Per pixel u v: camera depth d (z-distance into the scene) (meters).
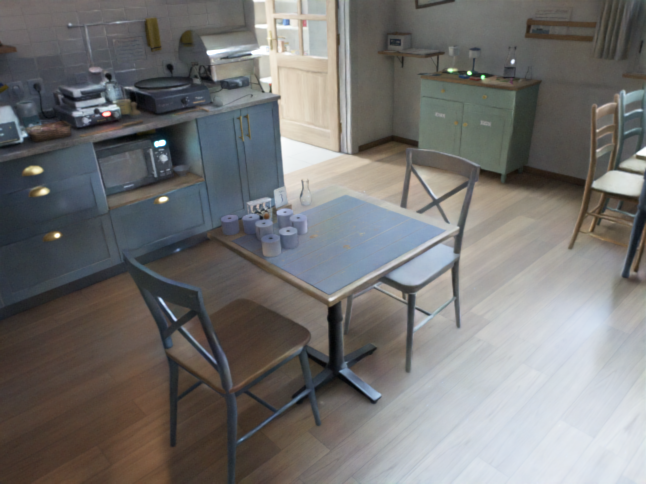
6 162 2.564
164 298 1.498
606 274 3.038
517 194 4.151
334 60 4.876
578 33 3.884
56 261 2.893
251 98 3.483
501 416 2.106
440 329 2.630
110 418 2.172
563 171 4.337
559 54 4.047
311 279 1.688
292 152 5.347
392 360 2.433
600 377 2.284
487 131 4.274
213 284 3.095
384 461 1.933
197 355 1.812
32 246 2.772
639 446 1.952
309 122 5.449
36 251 2.802
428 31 4.826
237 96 3.558
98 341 2.642
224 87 3.455
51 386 2.358
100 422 2.155
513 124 4.125
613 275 3.025
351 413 2.149
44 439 2.085
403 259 1.793
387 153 5.206
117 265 3.212
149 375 2.401
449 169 2.383
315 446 2.006
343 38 4.749
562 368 2.344
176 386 1.933
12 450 2.041
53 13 3.049
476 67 4.596
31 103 2.912
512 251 3.323
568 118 4.161
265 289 3.025
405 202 2.551
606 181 3.134
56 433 2.110
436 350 2.486
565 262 3.177
